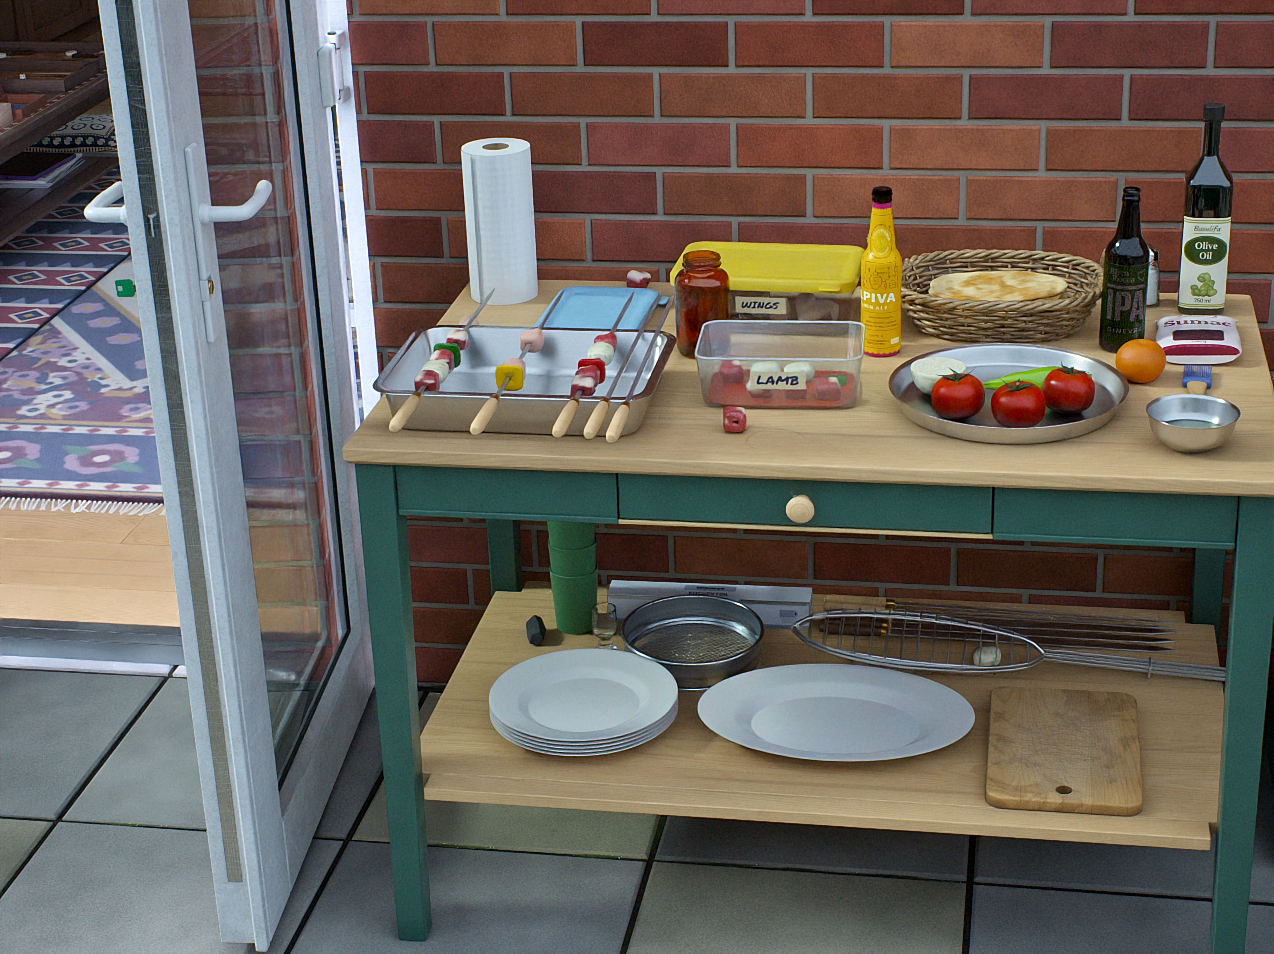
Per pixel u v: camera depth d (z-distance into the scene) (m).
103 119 6.987
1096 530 2.627
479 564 3.601
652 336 2.914
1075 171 3.178
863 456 2.656
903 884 3.119
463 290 3.297
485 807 3.350
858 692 3.118
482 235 3.192
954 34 3.125
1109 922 3.020
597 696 3.100
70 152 6.846
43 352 5.294
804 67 3.187
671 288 3.269
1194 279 3.053
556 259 3.366
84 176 6.196
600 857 3.215
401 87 3.300
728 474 2.660
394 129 3.328
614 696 3.098
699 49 3.198
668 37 3.199
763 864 3.182
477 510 2.762
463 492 2.755
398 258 3.416
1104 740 2.961
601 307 3.165
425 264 3.408
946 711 3.036
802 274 3.053
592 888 3.139
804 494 2.673
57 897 3.166
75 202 6.475
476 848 3.249
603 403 2.663
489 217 3.176
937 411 2.742
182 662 3.813
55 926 3.099
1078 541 2.633
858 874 3.151
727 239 3.306
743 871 3.162
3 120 5.556
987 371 2.901
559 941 3.025
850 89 3.183
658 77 3.231
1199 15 3.062
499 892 3.137
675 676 3.149
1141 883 3.101
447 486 2.756
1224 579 3.382
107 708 3.677
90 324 5.473
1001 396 2.695
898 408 2.796
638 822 3.294
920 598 3.485
